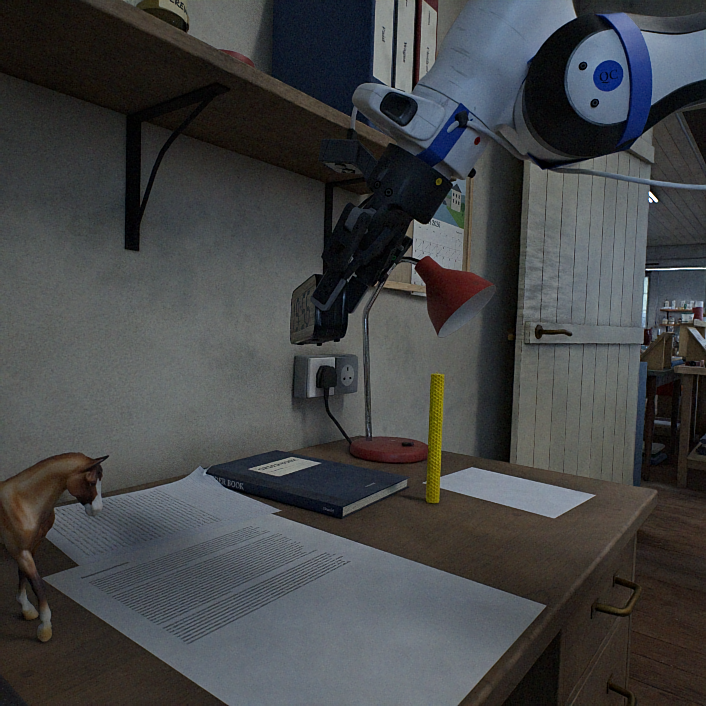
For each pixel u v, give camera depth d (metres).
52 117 0.790
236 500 0.844
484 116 0.498
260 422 1.139
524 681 0.678
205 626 0.494
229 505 0.820
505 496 0.911
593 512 0.845
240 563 0.625
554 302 1.897
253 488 0.873
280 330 1.169
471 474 1.041
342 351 1.337
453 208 1.698
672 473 4.147
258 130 0.923
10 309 0.761
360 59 0.963
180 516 0.767
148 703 0.393
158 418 0.951
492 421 2.058
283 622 0.505
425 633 0.495
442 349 1.727
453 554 0.671
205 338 1.019
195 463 1.017
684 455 3.744
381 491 0.873
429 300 1.091
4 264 0.752
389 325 1.490
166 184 0.939
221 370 1.052
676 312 12.131
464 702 0.406
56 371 0.814
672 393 4.799
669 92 0.405
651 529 2.936
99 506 0.478
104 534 0.695
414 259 1.143
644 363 2.876
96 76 0.737
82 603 0.527
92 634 0.476
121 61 0.691
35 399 0.793
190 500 0.836
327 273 0.544
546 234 1.834
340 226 0.511
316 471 0.959
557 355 1.933
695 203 8.302
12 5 0.574
